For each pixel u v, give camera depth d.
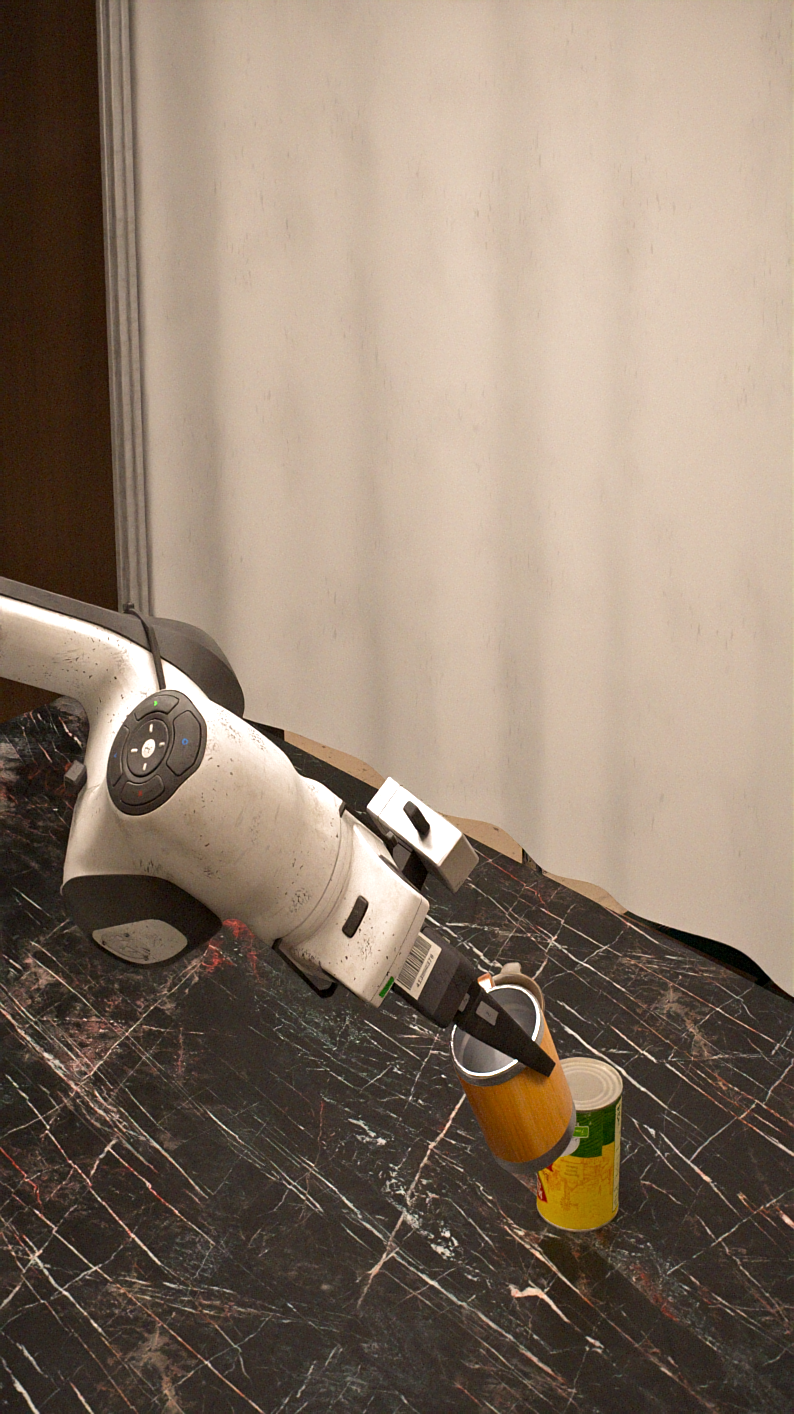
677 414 2.370
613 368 2.423
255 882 1.434
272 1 2.680
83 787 1.508
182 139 2.850
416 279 2.597
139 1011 2.402
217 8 2.730
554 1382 1.916
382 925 1.448
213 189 2.806
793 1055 2.320
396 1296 2.014
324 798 1.476
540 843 2.643
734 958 2.794
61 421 3.531
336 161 2.669
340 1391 1.910
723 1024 2.371
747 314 2.292
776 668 2.351
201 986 2.443
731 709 2.424
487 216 2.522
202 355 2.904
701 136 2.274
